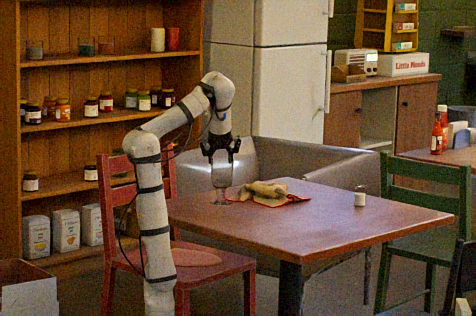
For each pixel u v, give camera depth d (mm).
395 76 6522
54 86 5232
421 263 5563
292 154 4879
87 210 5271
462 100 8045
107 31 5423
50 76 5205
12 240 4893
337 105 6040
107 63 5455
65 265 5107
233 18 5459
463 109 7937
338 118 6065
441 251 4159
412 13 6695
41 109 5196
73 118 5107
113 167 3963
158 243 3227
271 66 5427
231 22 5472
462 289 2909
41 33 5127
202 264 3888
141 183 3182
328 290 5078
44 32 5139
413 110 6608
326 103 5715
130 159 3178
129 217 5467
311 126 5736
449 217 3511
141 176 3174
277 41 5432
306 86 5655
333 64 6835
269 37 5383
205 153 3472
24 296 4031
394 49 6584
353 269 5428
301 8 5530
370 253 4845
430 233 4430
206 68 5638
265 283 5162
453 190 7328
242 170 4816
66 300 4831
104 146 5524
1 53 4775
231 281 5180
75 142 5381
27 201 5218
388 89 6511
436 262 4074
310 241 3150
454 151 4672
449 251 4162
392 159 4108
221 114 3343
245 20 5404
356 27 6742
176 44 5490
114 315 4651
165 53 5351
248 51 5415
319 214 3479
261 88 5398
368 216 3469
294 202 3637
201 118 5709
